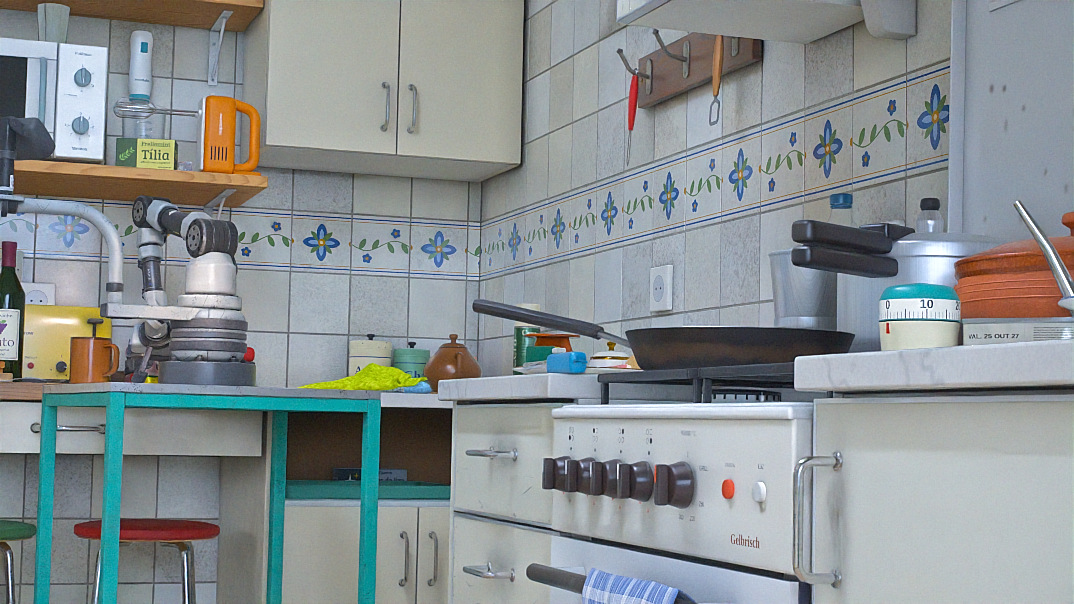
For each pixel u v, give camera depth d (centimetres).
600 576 169.4
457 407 242.4
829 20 252.4
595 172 355.1
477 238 428.4
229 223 315.2
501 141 396.6
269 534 342.5
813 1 241.5
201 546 400.6
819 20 252.5
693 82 304.8
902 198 241.0
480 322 425.7
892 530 131.8
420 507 357.3
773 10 247.1
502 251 411.7
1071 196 199.7
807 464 138.8
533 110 394.5
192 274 311.0
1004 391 122.1
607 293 345.8
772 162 279.4
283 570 346.8
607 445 184.1
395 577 354.5
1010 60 213.0
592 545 187.0
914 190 238.1
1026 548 115.6
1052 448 113.4
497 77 397.2
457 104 393.5
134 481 396.4
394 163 400.2
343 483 393.2
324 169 412.1
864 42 253.0
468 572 221.0
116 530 279.2
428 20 392.4
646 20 254.8
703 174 304.6
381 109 387.3
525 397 209.2
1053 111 204.0
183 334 307.9
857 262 186.0
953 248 189.4
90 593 391.6
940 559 125.3
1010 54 213.0
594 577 170.6
